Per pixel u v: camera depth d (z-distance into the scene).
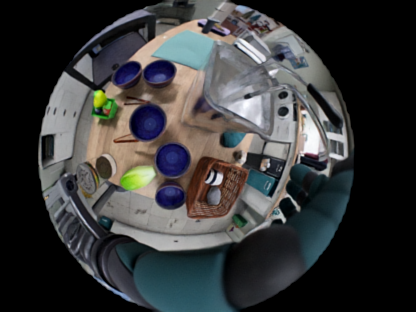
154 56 0.198
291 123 1.118
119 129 0.251
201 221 1.740
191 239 1.569
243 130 0.185
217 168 0.414
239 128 0.178
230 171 0.434
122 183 0.241
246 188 1.879
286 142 1.239
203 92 0.093
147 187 0.336
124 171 0.290
